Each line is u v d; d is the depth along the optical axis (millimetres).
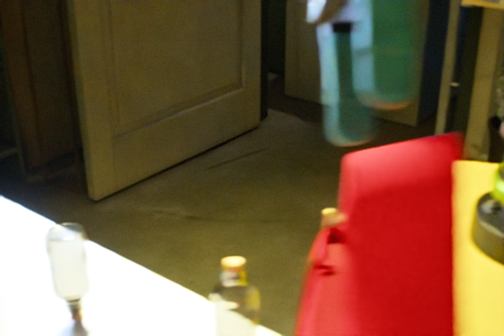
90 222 2522
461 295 293
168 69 2747
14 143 2736
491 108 2524
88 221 2529
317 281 432
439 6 3190
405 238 304
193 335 670
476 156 2699
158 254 2334
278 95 3729
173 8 2671
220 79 3009
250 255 2331
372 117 448
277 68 4040
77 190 2725
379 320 289
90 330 675
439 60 3379
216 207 2626
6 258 788
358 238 306
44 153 2950
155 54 2669
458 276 297
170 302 717
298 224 2514
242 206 2633
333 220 476
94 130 2533
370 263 301
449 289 294
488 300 845
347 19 461
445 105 2077
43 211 2593
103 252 801
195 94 2913
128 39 2542
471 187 1116
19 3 2504
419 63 3207
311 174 2878
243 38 3046
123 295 727
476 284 876
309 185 2789
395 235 305
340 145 3142
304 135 3243
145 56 2632
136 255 2328
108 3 2428
